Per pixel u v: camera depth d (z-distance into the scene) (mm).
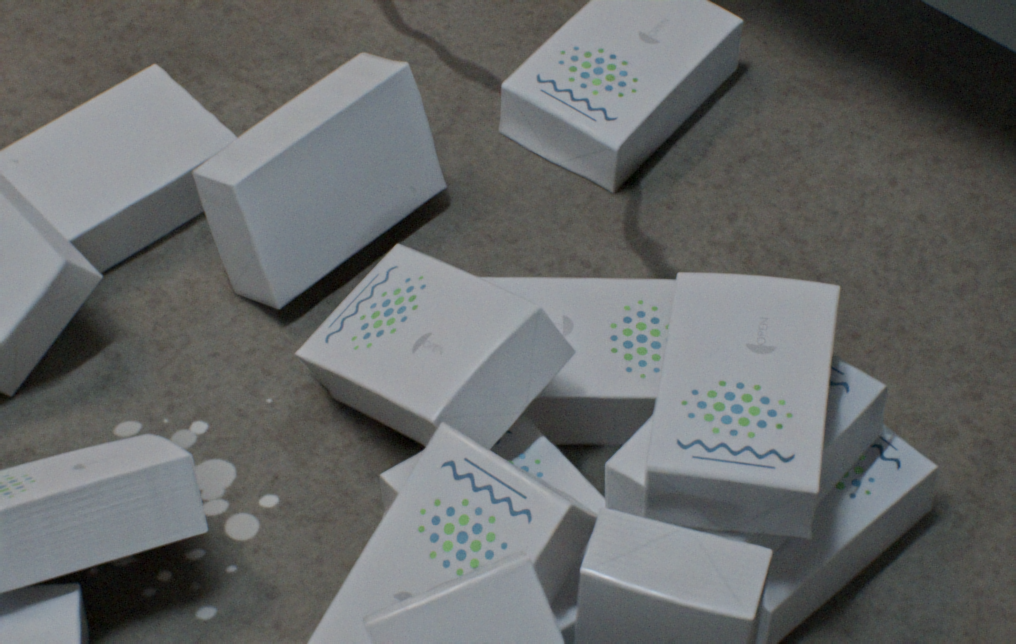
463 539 1028
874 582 1098
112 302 1190
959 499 1126
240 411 1151
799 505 1014
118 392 1157
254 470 1131
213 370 1166
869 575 1100
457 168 1245
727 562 977
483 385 1070
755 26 1309
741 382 1039
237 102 1270
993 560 1106
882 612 1089
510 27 1306
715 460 1014
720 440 1020
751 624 964
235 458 1135
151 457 1059
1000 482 1132
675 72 1240
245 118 1264
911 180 1244
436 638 981
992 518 1120
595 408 1124
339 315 1139
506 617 981
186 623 1081
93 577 1095
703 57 1247
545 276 1203
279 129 1168
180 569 1098
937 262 1211
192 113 1220
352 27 1304
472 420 1072
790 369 1042
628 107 1226
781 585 1059
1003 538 1113
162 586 1092
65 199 1185
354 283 1199
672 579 972
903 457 1100
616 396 1119
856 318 1189
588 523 1036
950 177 1245
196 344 1175
